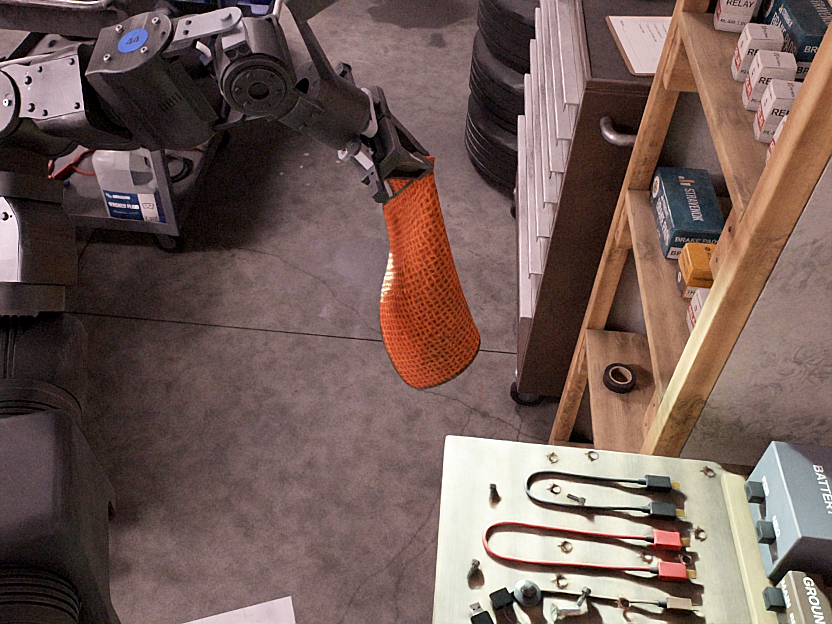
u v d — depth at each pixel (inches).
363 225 104.60
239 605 68.74
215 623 49.02
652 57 58.27
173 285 95.25
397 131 29.09
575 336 73.36
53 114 25.03
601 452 39.73
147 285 95.05
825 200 30.82
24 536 20.32
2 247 25.86
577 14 62.68
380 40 139.47
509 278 98.81
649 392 60.80
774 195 30.84
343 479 77.78
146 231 94.04
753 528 36.68
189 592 69.35
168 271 96.87
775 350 36.90
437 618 33.54
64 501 20.96
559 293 69.65
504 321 93.63
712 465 39.52
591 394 60.56
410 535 73.97
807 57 39.97
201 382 85.29
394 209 33.50
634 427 58.44
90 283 94.84
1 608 19.83
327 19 143.89
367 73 131.54
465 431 82.40
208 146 106.57
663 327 45.95
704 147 53.66
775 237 32.27
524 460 39.18
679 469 39.26
